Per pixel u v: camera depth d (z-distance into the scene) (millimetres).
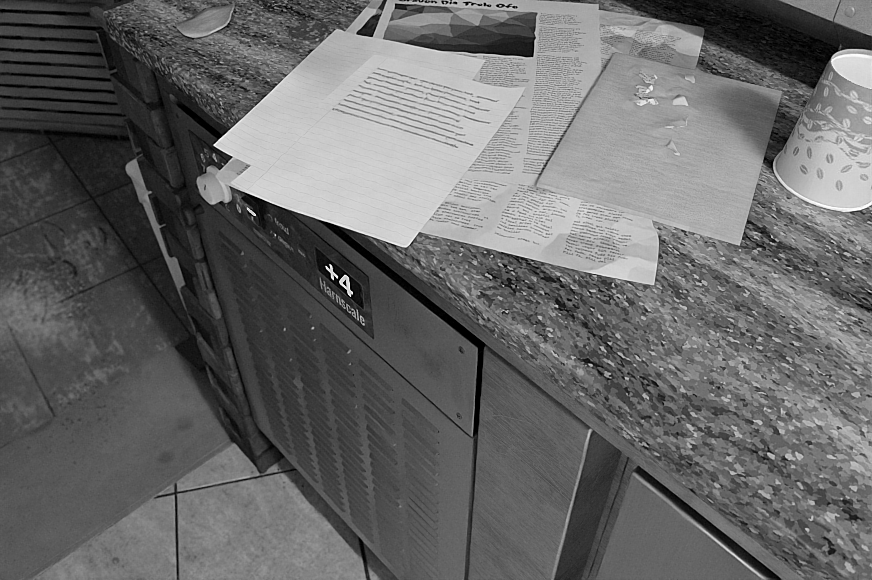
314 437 1055
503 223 553
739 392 453
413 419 759
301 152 608
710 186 577
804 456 423
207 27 740
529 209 564
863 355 472
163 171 942
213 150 799
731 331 485
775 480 413
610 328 487
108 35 868
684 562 528
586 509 650
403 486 882
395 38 732
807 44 733
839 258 531
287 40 732
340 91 667
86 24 1847
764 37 741
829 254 534
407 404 749
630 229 549
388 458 863
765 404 447
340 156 603
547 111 649
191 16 765
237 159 599
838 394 452
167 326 1652
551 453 594
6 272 1762
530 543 706
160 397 1525
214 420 1488
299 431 1088
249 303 968
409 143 615
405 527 954
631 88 664
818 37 659
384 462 881
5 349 1606
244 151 606
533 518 675
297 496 1383
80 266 1775
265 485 1398
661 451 441
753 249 537
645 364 467
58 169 2023
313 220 702
